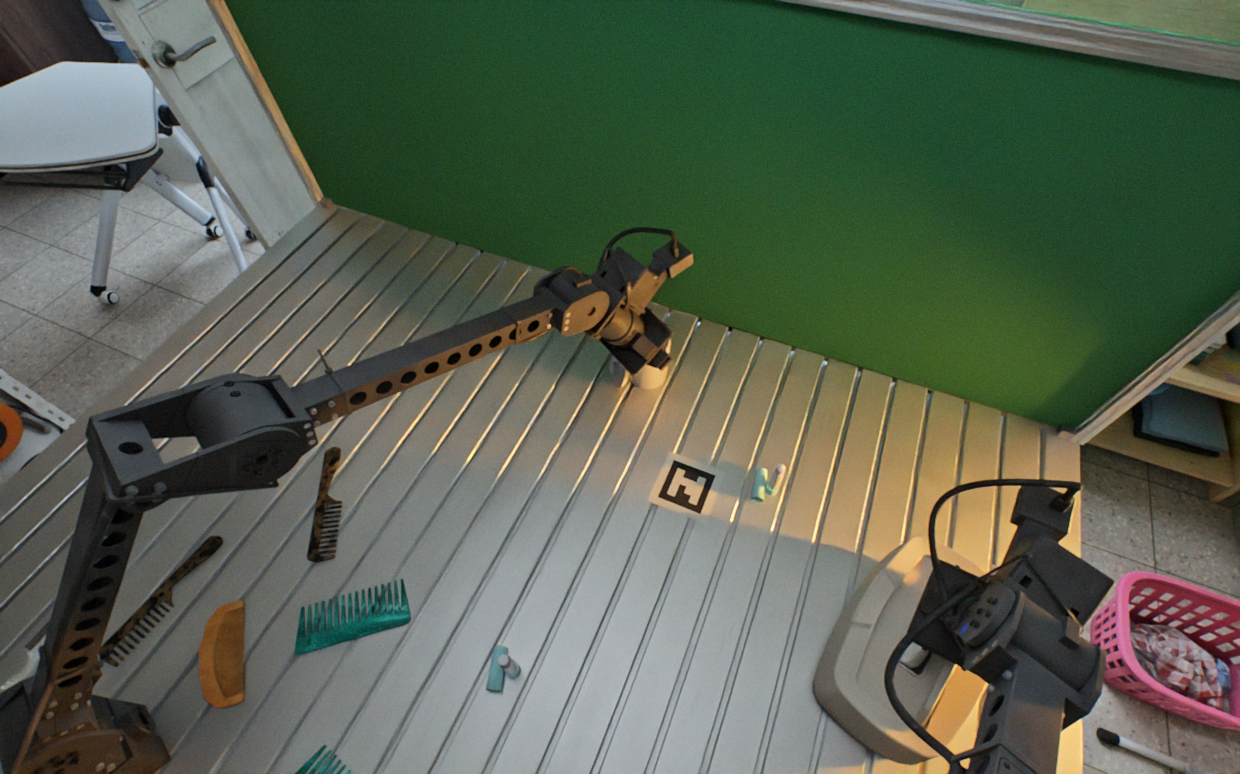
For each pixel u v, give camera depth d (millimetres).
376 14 882
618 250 809
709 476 923
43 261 2471
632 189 942
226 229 2163
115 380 2118
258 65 1066
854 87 695
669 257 835
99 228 2187
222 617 801
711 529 874
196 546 873
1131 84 590
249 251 2498
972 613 487
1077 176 672
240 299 1148
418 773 704
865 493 906
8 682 757
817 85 709
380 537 883
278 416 532
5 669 772
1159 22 1343
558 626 799
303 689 756
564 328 739
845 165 772
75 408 2050
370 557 854
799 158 790
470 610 822
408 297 1149
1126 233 698
